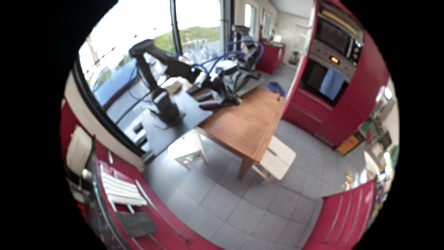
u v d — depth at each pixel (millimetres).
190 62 273
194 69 263
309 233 568
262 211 869
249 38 344
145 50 212
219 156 1263
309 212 762
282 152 807
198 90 756
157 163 1165
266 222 785
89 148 237
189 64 255
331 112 927
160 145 442
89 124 283
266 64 2543
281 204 894
